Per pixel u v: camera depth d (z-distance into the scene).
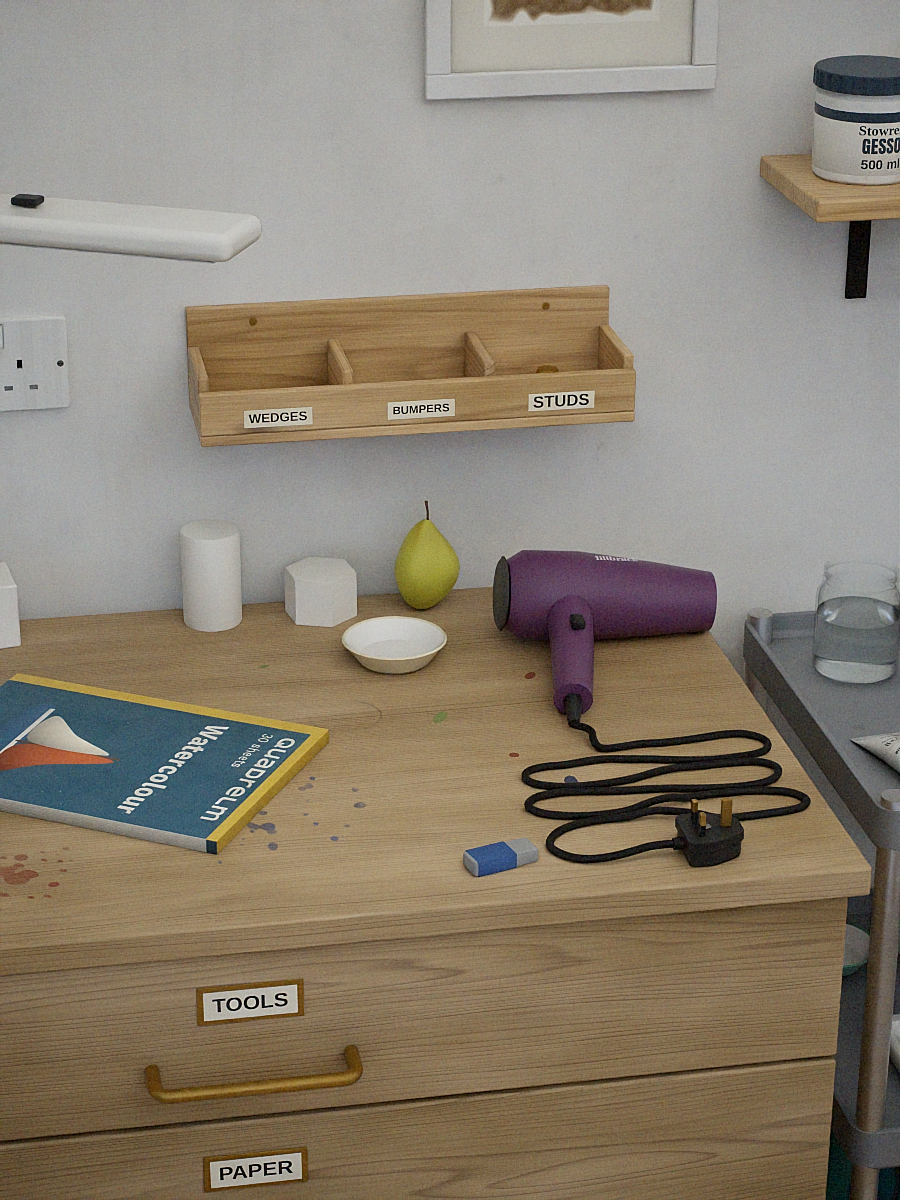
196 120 2.262
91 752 2.113
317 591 2.363
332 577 2.368
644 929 1.963
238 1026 1.931
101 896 1.922
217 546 2.333
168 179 2.278
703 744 2.156
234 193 2.294
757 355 2.447
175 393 2.357
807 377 2.465
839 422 2.490
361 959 1.928
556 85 2.295
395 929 1.909
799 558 2.540
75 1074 1.922
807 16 2.325
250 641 2.347
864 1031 2.246
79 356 2.327
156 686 2.258
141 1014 1.912
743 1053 2.025
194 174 2.281
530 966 1.957
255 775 2.076
